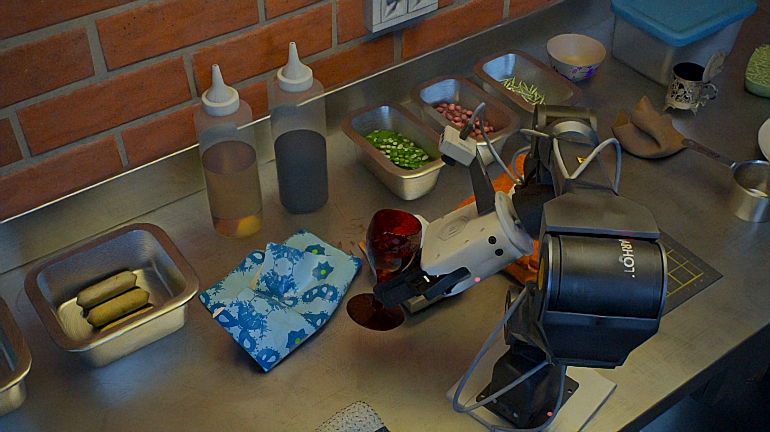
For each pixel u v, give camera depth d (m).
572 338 0.621
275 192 1.233
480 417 0.949
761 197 1.159
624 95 1.415
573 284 0.587
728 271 1.125
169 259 1.049
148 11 1.036
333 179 1.255
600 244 0.599
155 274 1.109
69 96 1.039
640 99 1.407
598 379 0.986
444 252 0.889
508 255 0.877
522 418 0.922
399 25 1.304
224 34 1.124
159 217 1.193
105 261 1.078
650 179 1.260
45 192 1.095
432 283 0.897
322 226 1.182
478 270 0.884
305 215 1.198
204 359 1.015
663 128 1.256
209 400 0.973
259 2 1.128
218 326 1.052
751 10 1.426
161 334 1.029
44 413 0.959
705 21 1.388
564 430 0.936
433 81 1.327
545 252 0.602
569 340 0.624
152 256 1.102
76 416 0.956
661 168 1.278
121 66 1.056
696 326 1.057
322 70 1.260
